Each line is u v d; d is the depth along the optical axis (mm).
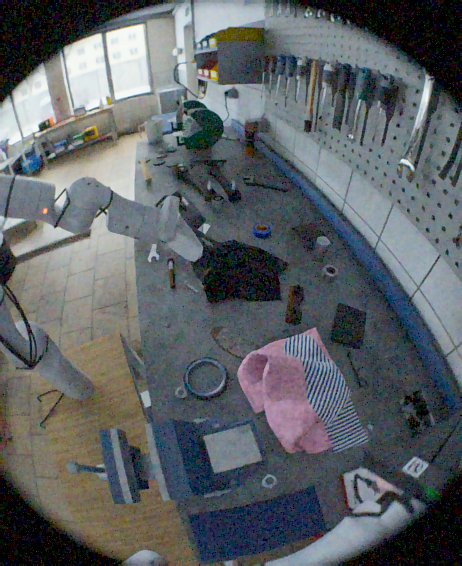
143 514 467
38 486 916
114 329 1649
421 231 503
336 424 478
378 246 712
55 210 361
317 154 876
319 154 866
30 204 299
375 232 709
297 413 472
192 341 622
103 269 1994
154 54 3197
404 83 353
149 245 836
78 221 390
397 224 604
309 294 700
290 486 406
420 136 374
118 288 1866
